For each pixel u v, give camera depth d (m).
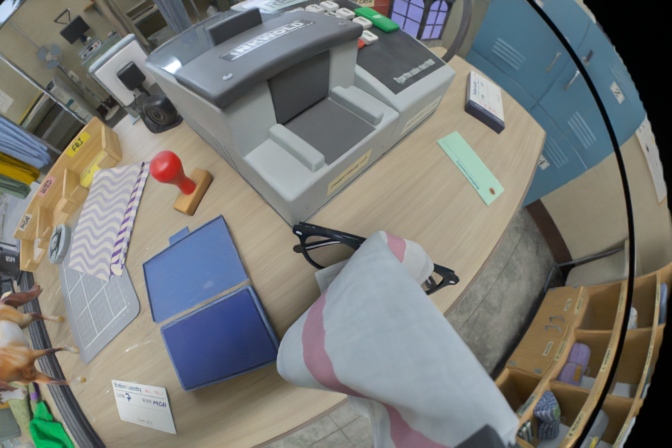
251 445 0.145
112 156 0.251
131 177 0.242
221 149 0.159
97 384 0.195
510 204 0.130
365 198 0.171
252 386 0.158
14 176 0.701
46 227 0.272
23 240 0.280
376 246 0.085
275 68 0.077
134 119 0.286
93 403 0.191
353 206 0.172
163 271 0.194
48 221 0.281
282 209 0.143
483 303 0.785
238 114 0.093
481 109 0.141
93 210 0.249
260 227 0.187
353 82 0.120
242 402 0.157
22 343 0.136
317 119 0.120
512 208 0.128
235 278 0.171
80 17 0.772
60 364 0.221
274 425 0.146
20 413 0.181
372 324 0.052
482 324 0.762
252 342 0.155
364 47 0.109
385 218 0.163
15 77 0.795
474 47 0.337
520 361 0.503
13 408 0.180
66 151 0.241
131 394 0.180
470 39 0.429
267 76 0.079
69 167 0.267
